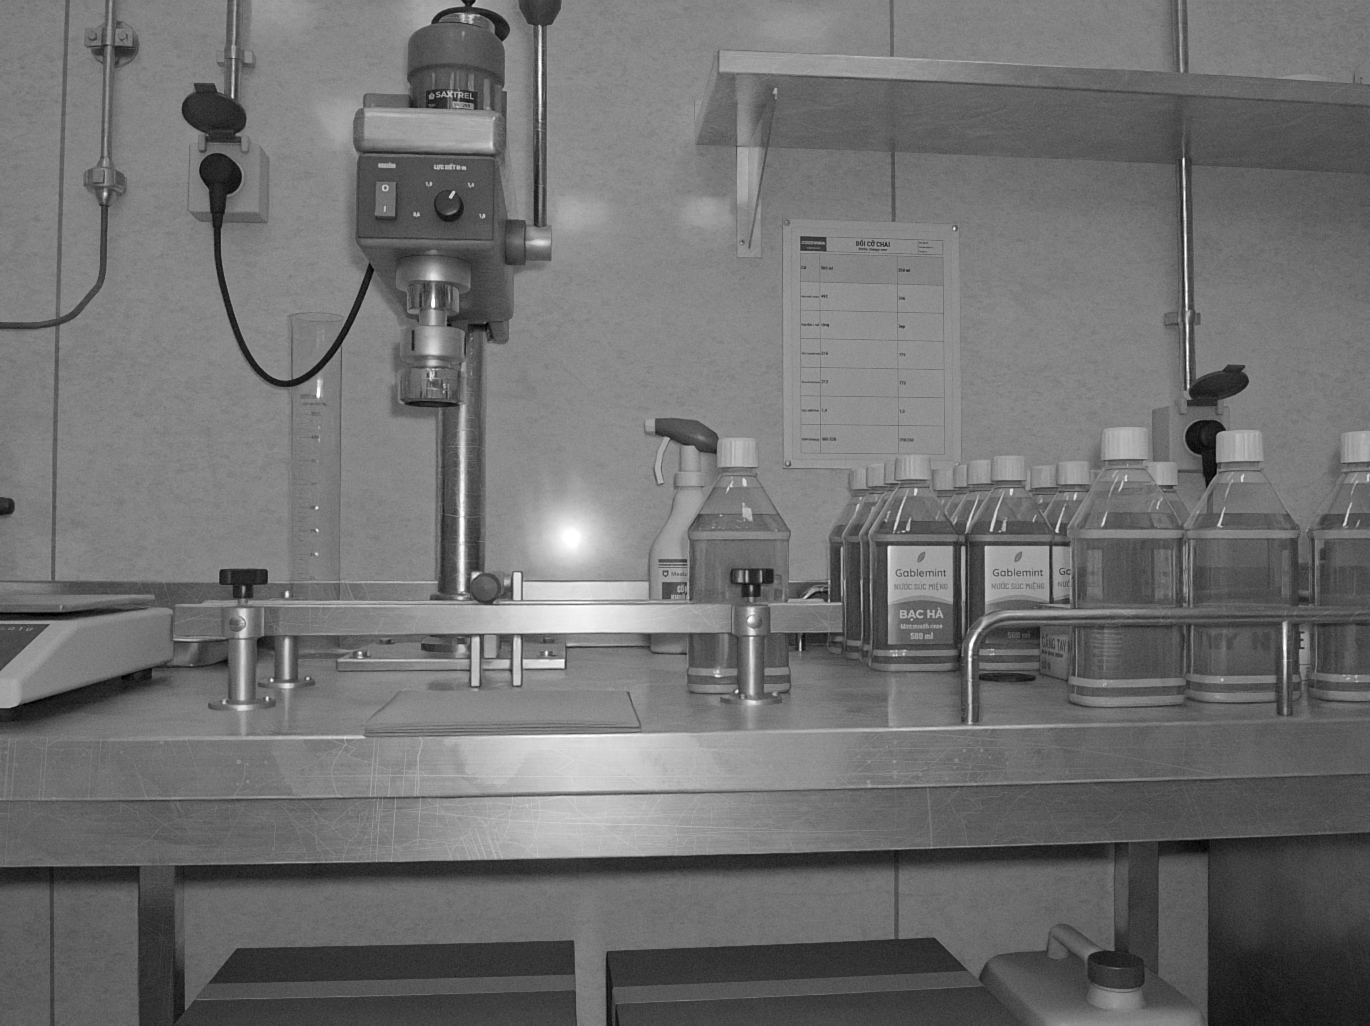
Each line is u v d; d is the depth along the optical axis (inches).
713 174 61.47
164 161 58.70
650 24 61.36
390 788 30.20
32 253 57.94
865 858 61.28
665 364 60.94
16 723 31.63
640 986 51.73
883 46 62.58
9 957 56.91
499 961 54.91
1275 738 32.62
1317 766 32.73
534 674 45.03
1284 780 34.19
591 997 59.68
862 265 61.99
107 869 57.50
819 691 39.62
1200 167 64.19
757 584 36.55
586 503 60.35
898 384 62.00
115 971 57.40
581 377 60.50
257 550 58.65
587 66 60.97
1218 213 64.22
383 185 36.66
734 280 61.42
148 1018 53.37
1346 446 37.20
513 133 60.49
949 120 57.68
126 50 58.51
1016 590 46.34
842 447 61.61
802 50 62.13
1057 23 63.59
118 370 58.21
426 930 58.96
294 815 31.39
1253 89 54.55
